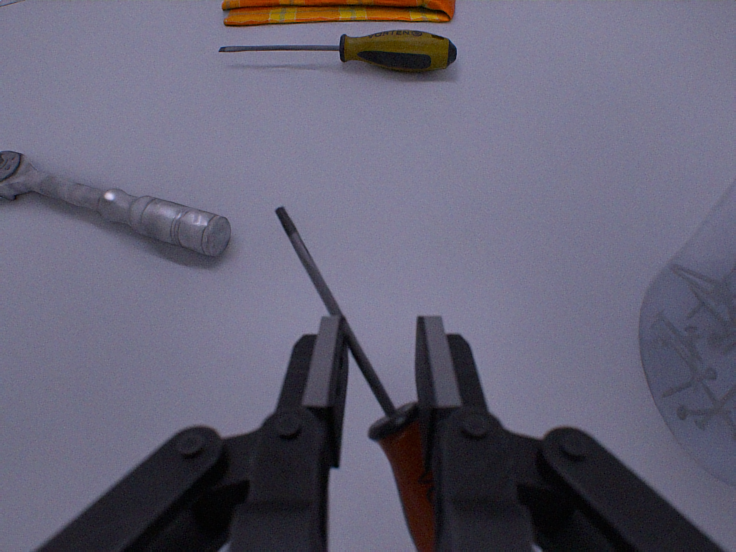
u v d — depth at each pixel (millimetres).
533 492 71
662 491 184
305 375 99
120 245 267
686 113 340
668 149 312
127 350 229
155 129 327
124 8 461
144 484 65
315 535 59
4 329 235
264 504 62
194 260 260
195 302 245
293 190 288
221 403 214
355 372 223
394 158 303
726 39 431
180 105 342
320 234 269
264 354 228
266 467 70
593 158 304
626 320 235
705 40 424
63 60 403
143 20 437
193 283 252
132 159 310
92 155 315
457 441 74
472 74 358
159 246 266
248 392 218
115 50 403
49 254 265
